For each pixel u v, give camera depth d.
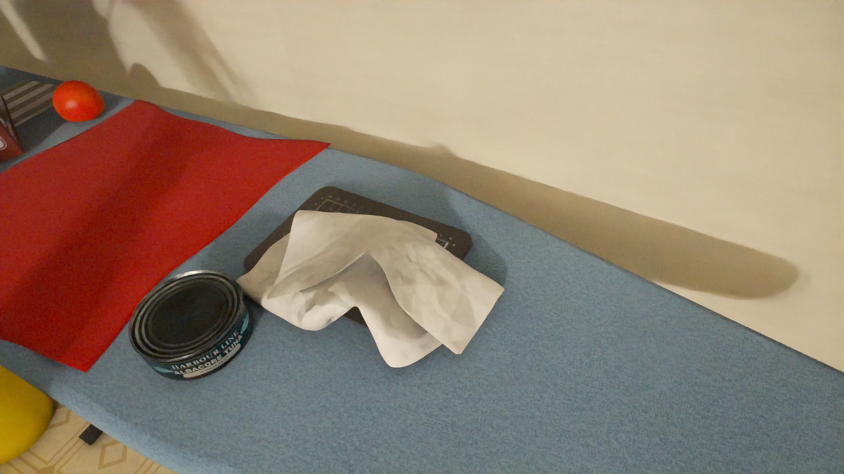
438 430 0.317
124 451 1.187
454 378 0.343
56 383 0.360
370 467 0.302
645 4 0.381
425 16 0.474
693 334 0.355
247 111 0.701
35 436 1.214
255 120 0.706
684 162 0.454
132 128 0.623
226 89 0.689
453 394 0.334
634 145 0.465
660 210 0.500
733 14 0.360
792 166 0.413
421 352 0.347
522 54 0.455
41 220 0.499
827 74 0.358
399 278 0.357
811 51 0.353
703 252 0.511
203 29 0.627
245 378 0.353
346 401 0.335
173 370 0.341
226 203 0.499
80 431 1.232
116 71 0.786
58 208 0.512
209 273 0.389
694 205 0.479
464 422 0.319
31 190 0.539
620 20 0.397
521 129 0.511
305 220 0.437
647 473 0.289
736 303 0.536
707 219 0.483
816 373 0.328
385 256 0.351
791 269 0.478
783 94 0.380
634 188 0.497
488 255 0.425
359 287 0.336
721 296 0.539
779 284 0.495
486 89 0.498
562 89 0.460
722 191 0.456
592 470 0.293
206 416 0.334
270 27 0.573
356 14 0.508
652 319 0.367
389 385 0.342
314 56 0.573
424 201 0.482
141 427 0.331
